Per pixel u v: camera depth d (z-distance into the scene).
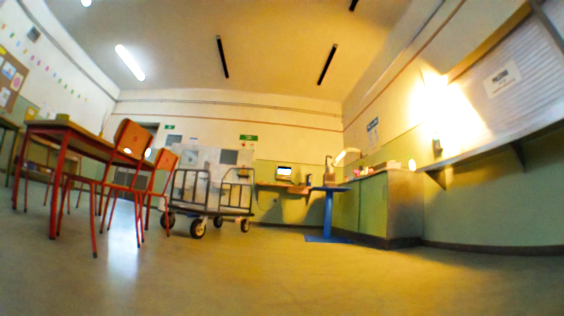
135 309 0.373
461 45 1.204
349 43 2.924
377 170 1.986
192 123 4.412
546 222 0.402
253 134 4.471
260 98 4.718
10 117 1.107
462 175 1.306
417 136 2.025
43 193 1.319
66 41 2.038
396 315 0.472
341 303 0.630
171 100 4.519
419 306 0.494
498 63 0.904
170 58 3.465
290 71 3.880
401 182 1.819
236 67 3.837
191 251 1.215
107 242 0.854
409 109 2.190
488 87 1.077
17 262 0.178
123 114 4.293
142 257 0.834
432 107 1.742
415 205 1.770
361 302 0.622
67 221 0.874
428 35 1.668
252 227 3.404
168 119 4.386
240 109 4.600
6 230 0.243
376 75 3.080
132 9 2.082
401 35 2.228
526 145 0.648
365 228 2.117
